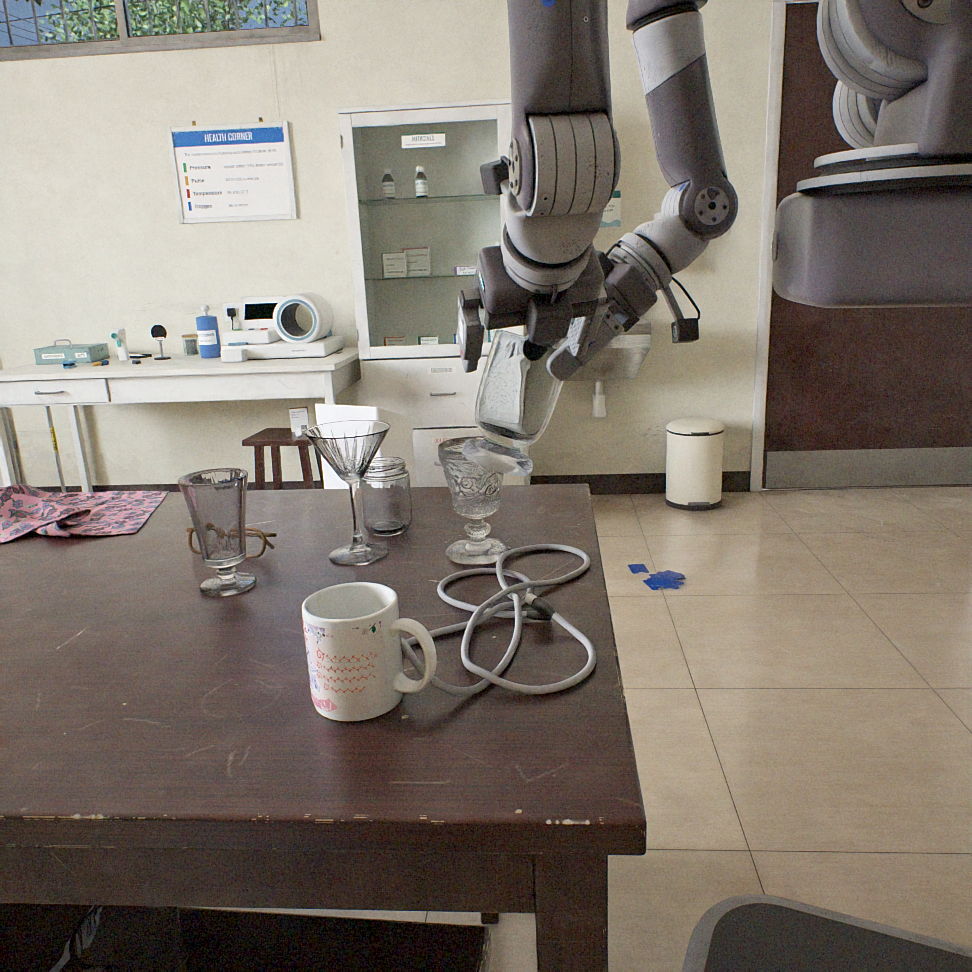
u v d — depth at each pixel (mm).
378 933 840
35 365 3543
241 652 816
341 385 3328
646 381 3694
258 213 3601
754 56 3302
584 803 570
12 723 704
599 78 514
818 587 2706
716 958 1019
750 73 3320
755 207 3459
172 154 3549
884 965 999
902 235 495
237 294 3714
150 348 3812
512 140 538
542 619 849
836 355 3606
